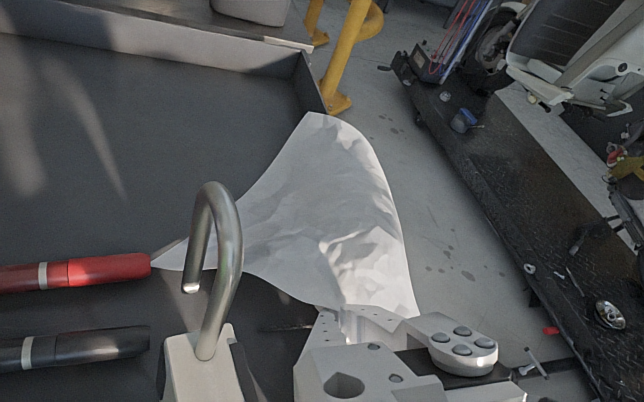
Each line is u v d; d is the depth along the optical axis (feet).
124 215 0.943
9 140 0.975
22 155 0.959
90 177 0.982
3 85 1.085
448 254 5.408
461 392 0.404
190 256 0.555
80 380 0.695
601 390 4.250
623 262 5.546
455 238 5.681
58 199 0.913
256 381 0.792
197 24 1.609
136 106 1.206
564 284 4.797
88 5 1.462
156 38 1.351
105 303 0.795
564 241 5.411
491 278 5.373
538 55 6.641
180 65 1.423
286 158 1.194
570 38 6.524
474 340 0.454
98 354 0.681
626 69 4.983
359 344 0.474
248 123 1.332
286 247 0.749
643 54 4.771
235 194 1.103
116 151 1.064
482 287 5.201
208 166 1.140
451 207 6.142
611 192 5.228
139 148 1.098
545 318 5.205
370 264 0.753
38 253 0.817
